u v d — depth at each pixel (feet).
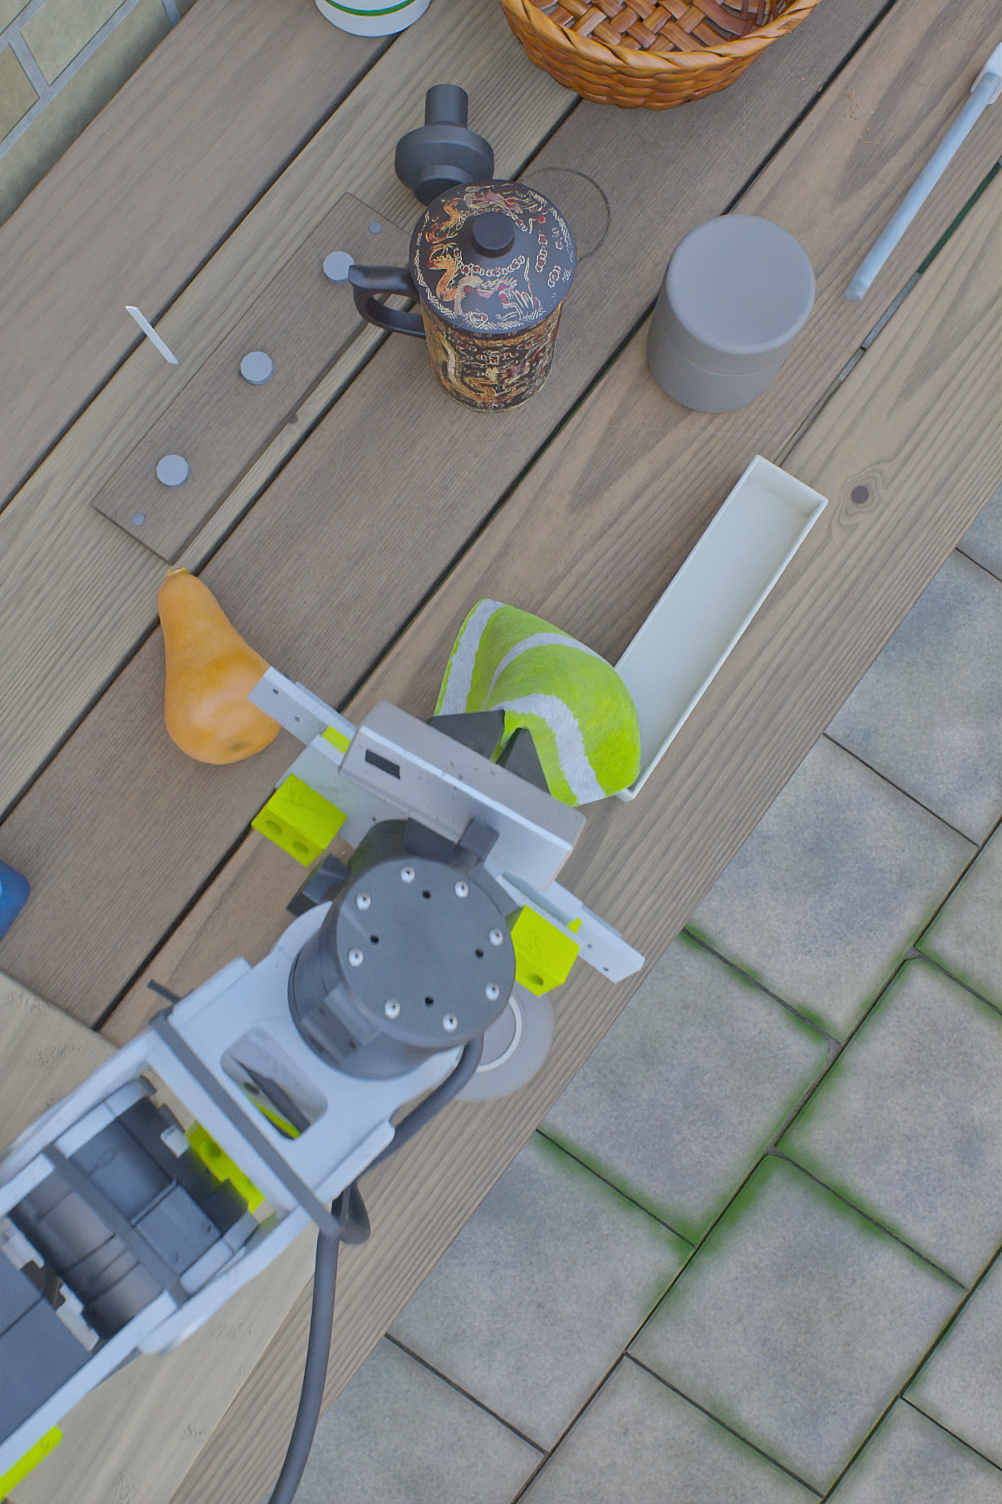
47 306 2.502
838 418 2.502
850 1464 4.804
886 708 5.105
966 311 2.532
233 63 2.566
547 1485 4.760
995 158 2.571
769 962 4.988
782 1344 4.829
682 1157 4.903
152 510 2.413
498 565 2.459
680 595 2.448
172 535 2.409
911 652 5.132
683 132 2.564
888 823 5.054
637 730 2.284
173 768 2.406
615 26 2.579
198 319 2.504
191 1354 2.262
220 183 2.536
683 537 2.471
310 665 2.432
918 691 5.114
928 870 5.036
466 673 2.409
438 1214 2.325
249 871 2.388
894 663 5.125
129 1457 2.240
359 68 2.571
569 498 2.476
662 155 2.558
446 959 1.261
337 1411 4.776
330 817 1.690
